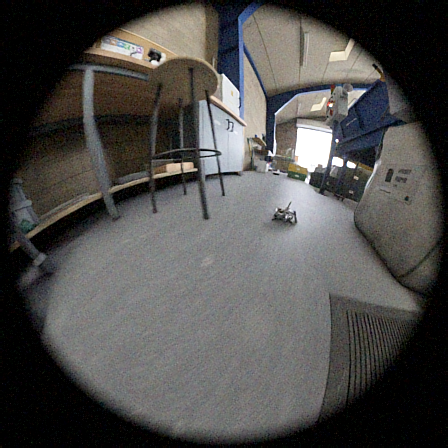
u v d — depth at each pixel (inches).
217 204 19.25
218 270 7.55
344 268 5.79
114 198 23.57
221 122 30.29
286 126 226.37
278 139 267.96
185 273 7.14
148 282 5.93
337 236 10.18
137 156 27.44
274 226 12.85
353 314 2.20
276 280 6.51
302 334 2.90
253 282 6.57
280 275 6.83
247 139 101.16
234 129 38.93
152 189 14.31
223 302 5.38
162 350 2.38
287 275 6.73
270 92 98.45
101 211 19.71
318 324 3.03
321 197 31.04
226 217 14.89
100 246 7.94
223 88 23.70
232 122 33.67
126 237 10.22
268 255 8.73
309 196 29.45
